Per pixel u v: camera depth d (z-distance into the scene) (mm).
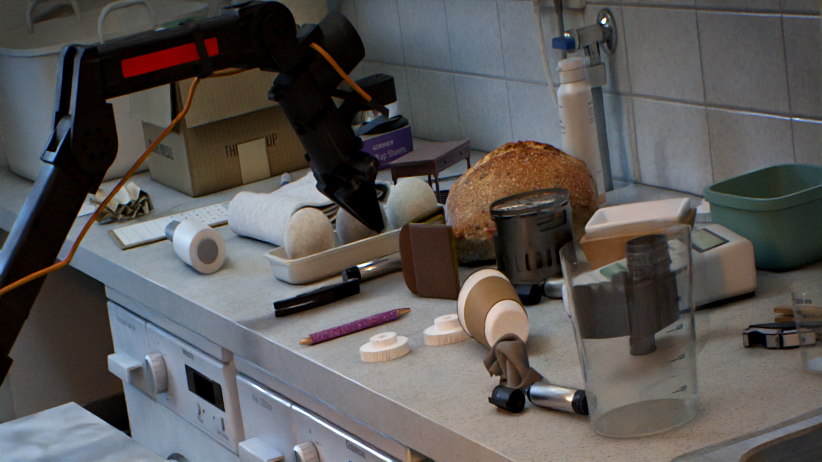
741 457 1913
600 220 2665
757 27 2705
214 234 3073
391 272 2863
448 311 2610
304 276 2890
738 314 2348
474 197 2780
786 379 2103
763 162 2753
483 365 2360
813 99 2622
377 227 2824
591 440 2047
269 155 3697
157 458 2594
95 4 4463
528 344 2403
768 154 2739
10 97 4117
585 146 2930
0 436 2828
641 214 2670
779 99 2691
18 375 4487
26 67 3967
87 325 4526
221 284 2998
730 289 2391
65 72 2671
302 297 2755
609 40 3047
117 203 3593
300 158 3716
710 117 2851
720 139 2839
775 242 2461
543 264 2638
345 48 2742
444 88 3629
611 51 3053
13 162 4249
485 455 2097
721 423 2018
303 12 3913
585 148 2930
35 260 2617
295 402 2729
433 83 3667
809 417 1974
